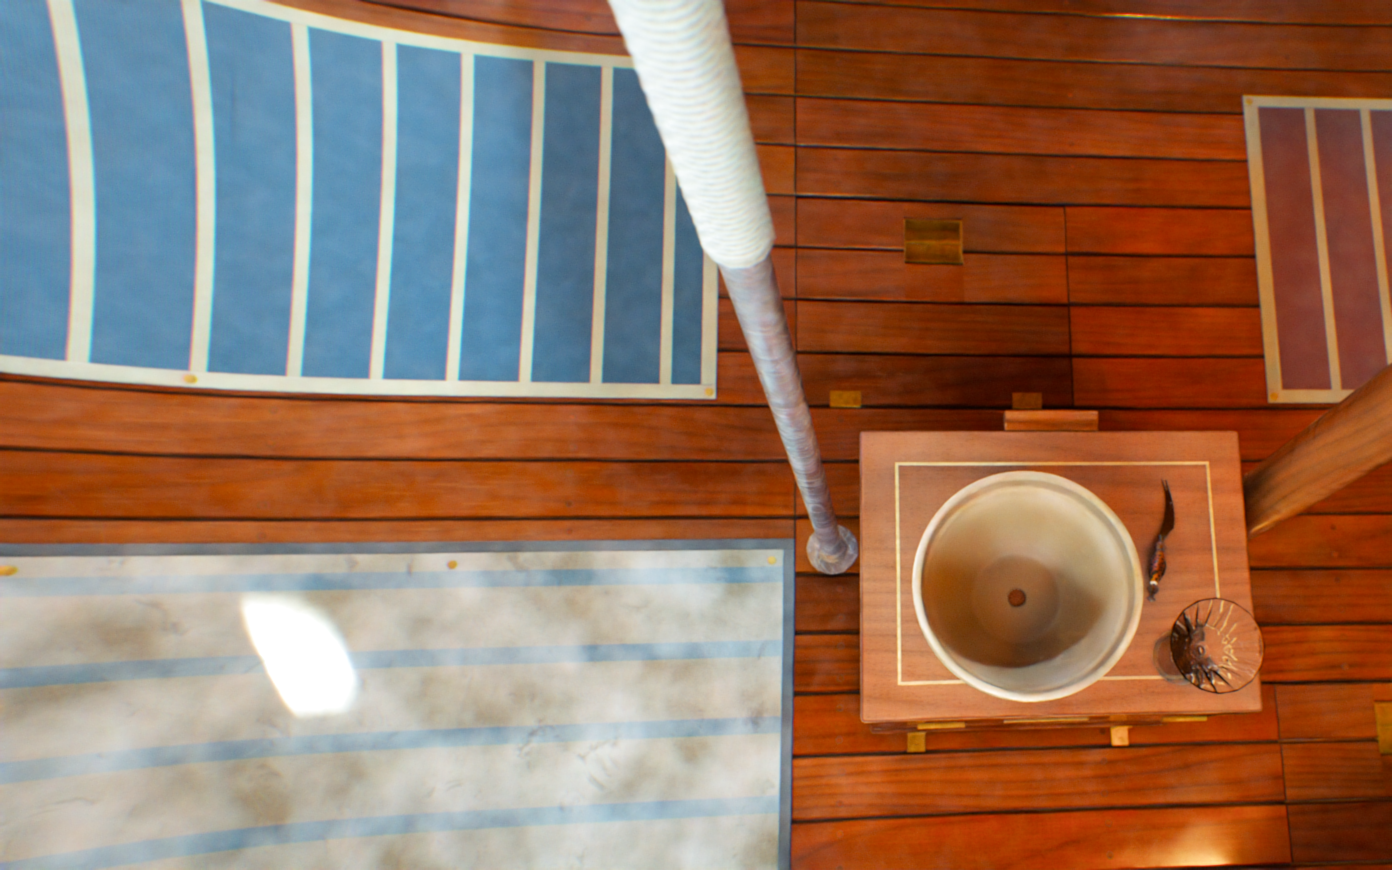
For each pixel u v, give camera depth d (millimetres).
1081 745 1711
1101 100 1970
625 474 1714
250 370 1678
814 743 1656
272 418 1669
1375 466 1140
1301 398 1882
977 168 1909
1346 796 1740
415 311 1727
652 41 460
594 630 1651
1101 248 1904
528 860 1569
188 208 1722
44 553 1596
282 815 1548
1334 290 1937
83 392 1651
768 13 1926
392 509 1659
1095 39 1996
